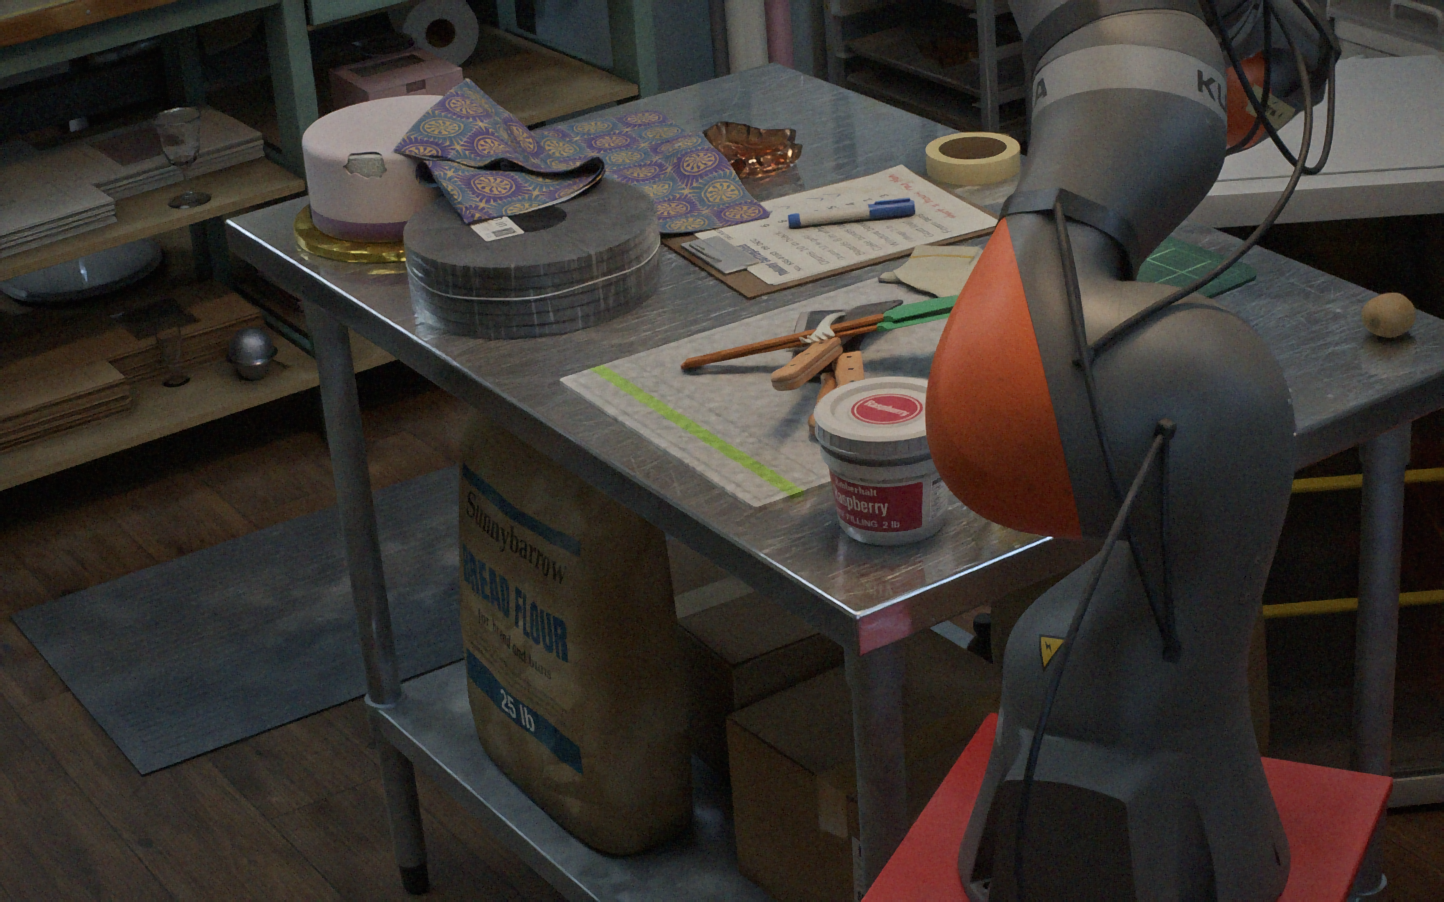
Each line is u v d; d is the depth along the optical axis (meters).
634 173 2.988
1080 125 1.765
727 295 2.663
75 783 3.635
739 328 2.575
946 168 2.894
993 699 2.736
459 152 2.803
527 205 2.715
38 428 4.275
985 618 3.054
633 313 2.641
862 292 2.630
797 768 2.662
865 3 5.357
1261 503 1.711
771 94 3.223
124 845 3.485
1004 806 1.772
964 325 1.746
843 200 2.865
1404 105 3.161
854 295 2.625
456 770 3.072
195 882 3.396
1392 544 2.521
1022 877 1.644
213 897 3.362
